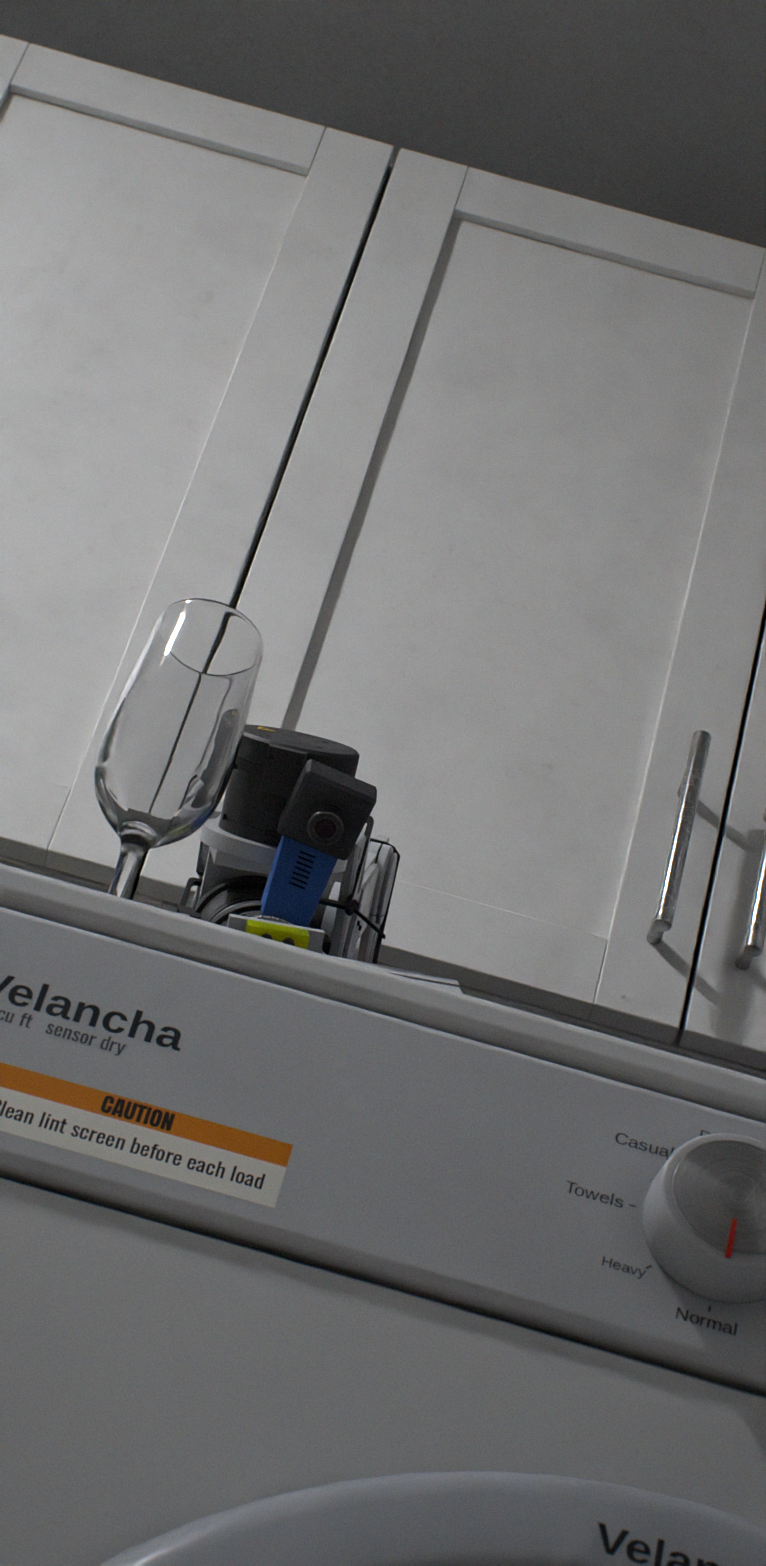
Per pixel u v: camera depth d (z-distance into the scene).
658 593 2.372
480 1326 1.261
